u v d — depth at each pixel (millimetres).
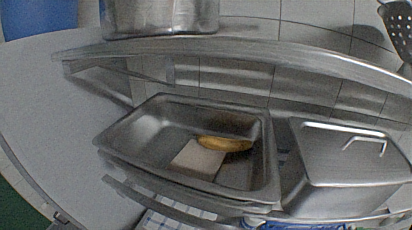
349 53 227
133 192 277
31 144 217
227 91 404
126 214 571
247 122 372
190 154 333
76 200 328
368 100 235
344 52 233
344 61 55
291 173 222
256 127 353
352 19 191
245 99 393
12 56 159
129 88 531
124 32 153
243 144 326
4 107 156
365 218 122
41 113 242
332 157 161
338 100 282
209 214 643
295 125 240
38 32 204
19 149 187
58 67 269
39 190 222
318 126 237
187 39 87
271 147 224
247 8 294
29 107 212
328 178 127
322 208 158
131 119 335
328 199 146
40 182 228
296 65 69
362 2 156
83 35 314
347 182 111
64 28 260
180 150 363
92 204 388
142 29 150
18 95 185
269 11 277
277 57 72
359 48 208
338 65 57
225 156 340
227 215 216
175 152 356
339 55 56
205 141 334
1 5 122
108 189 466
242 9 299
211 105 397
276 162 194
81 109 352
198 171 287
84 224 341
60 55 153
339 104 284
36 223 771
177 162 310
